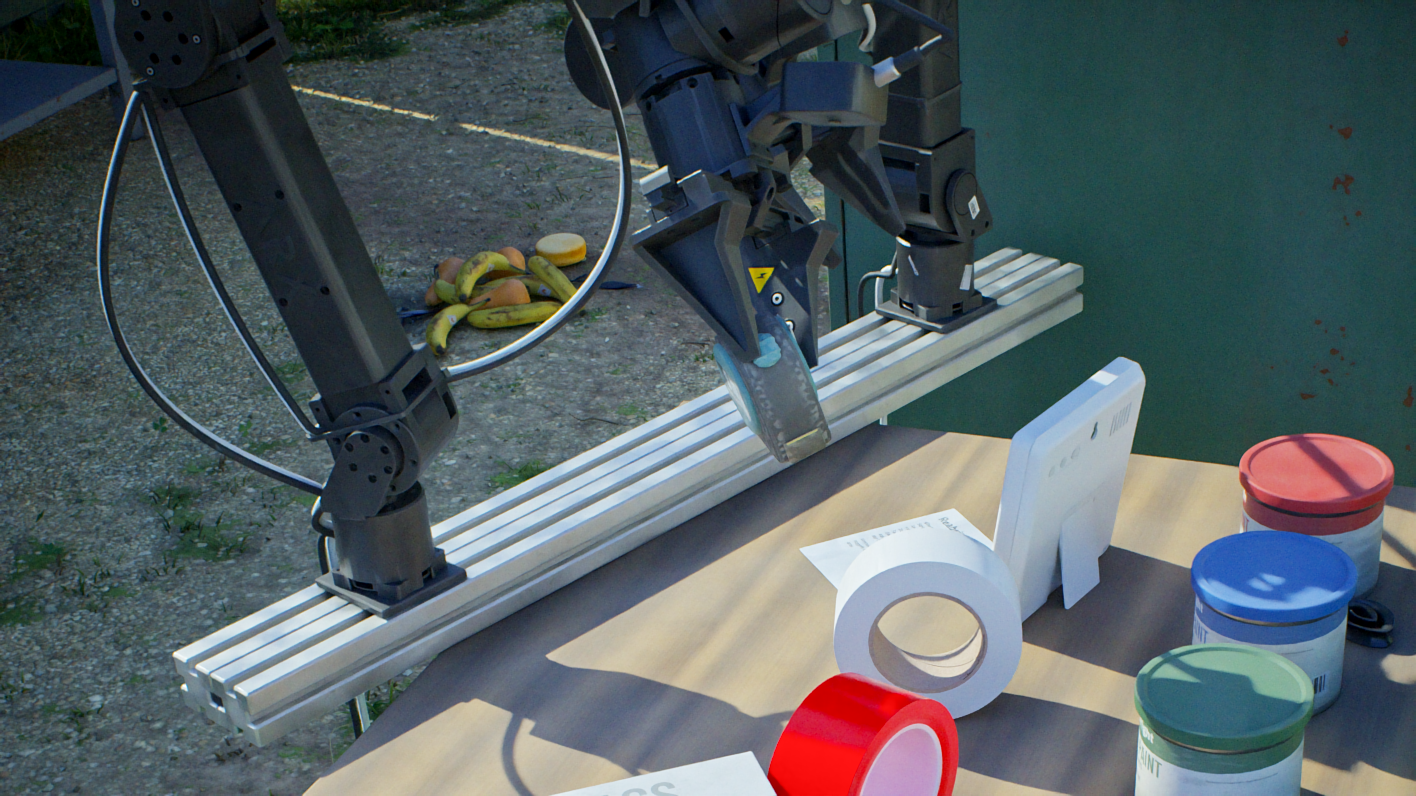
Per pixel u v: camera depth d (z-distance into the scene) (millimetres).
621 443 1600
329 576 1443
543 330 1399
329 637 1402
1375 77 1742
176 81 1231
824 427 1179
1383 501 1426
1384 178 1784
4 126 4726
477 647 1451
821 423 1177
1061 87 1835
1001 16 1819
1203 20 1764
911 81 1624
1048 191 1889
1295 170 1805
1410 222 1796
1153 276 1899
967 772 1308
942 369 1742
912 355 1707
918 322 1745
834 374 1683
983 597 1302
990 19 1824
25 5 5599
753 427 1189
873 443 1673
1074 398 1390
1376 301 1843
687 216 1120
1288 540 1357
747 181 1187
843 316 2027
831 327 2038
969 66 1852
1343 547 1417
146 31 1218
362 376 1331
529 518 1510
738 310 1145
